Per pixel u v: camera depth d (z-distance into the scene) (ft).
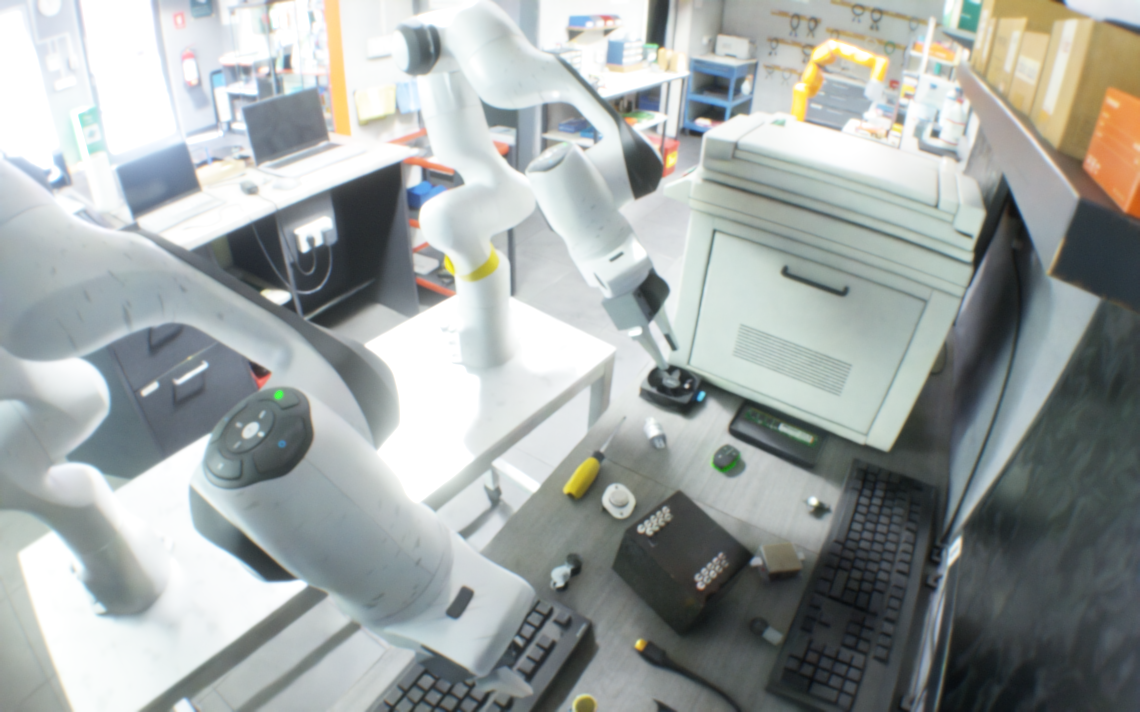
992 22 2.016
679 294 3.245
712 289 3.108
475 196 3.377
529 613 2.151
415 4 8.059
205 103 19.445
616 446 3.032
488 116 14.051
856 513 2.578
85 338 1.065
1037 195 0.795
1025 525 1.062
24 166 1.232
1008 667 0.839
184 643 2.229
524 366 4.084
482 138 3.322
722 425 3.183
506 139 13.123
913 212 2.313
